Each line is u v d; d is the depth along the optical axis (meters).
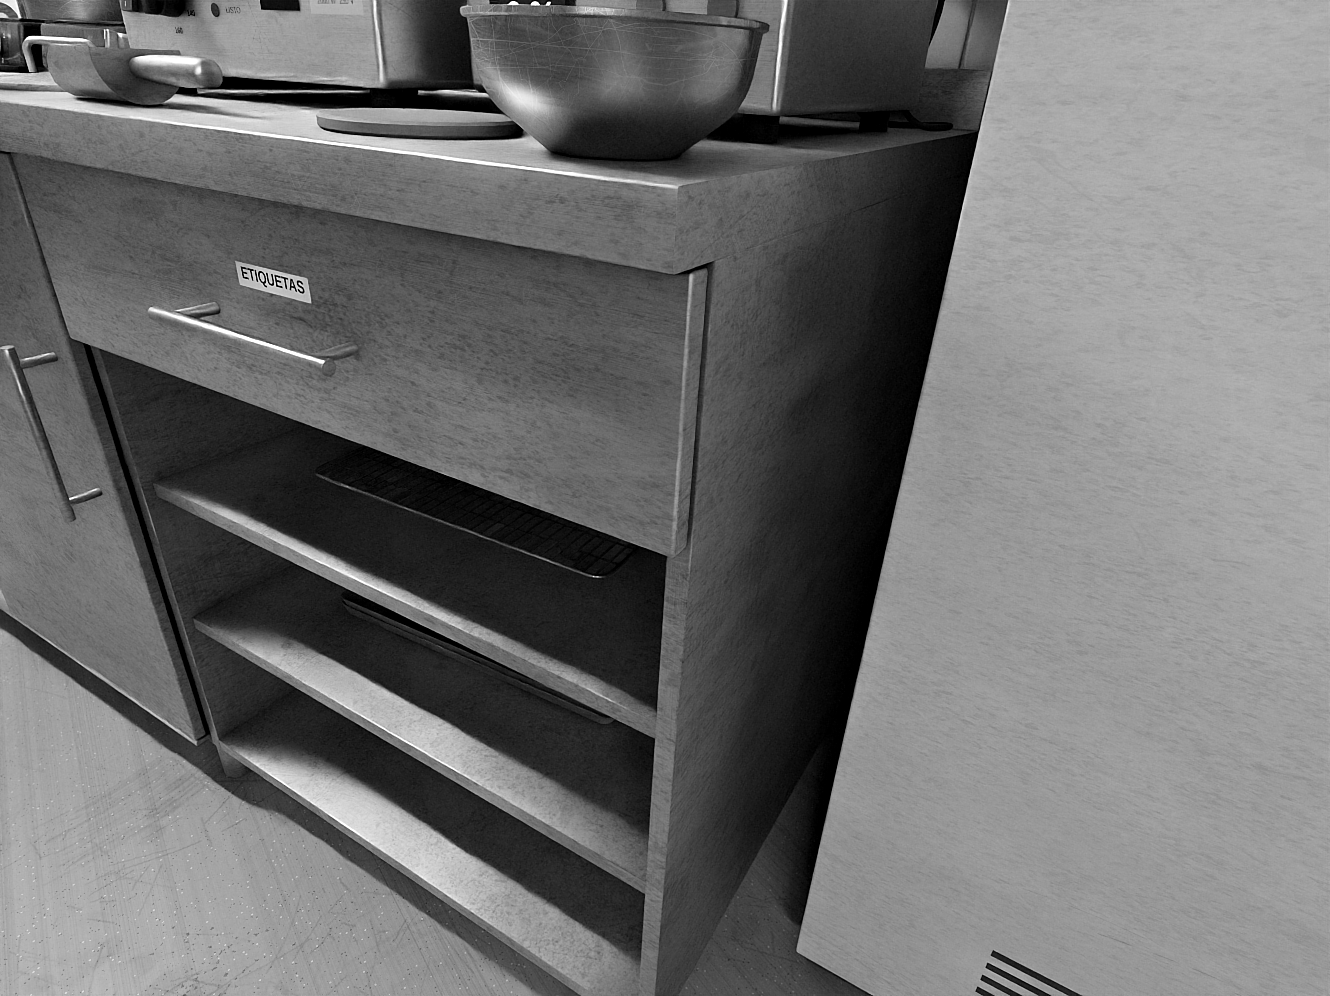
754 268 0.456
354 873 1.032
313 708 1.127
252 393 0.651
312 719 1.108
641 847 0.721
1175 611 0.539
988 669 0.630
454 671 0.915
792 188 0.470
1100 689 0.588
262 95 0.857
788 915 1.008
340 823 0.963
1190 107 0.431
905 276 0.776
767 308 0.490
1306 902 0.571
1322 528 0.476
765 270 0.471
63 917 0.963
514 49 0.389
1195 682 0.550
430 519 0.845
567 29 0.373
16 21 1.044
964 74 0.862
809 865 1.073
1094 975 0.695
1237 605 0.517
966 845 0.711
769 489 0.598
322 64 0.677
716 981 0.931
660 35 0.375
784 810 1.152
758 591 0.650
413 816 0.975
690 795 0.649
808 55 0.564
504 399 0.502
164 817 1.093
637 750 0.823
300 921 0.972
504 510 0.869
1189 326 0.470
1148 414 0.500
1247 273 0.446
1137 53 0.433
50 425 0.895
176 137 0.530
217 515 0.837
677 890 0.699
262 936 0.954
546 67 0.386
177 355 0.689
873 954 0.833
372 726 0.844
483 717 0.854
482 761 0.800
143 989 0.894
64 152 0.609
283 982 0.908
